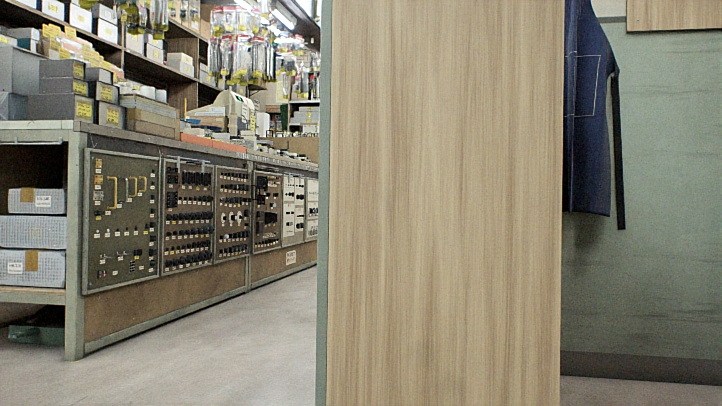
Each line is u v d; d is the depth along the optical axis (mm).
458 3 694
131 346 2043
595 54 1709
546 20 675
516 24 681
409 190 703
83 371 1746
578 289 1775
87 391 1569
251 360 1891
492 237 684
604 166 1688
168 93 5558
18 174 2150
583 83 1718
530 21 678
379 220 709
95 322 1946
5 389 1575
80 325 1868
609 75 1763
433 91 698
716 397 1598
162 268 2318
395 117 707
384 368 706
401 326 703
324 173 722
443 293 694
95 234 1915
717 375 1698
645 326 1738
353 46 717
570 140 1667
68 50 2931
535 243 675
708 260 1708
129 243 2102
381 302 708
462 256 690
